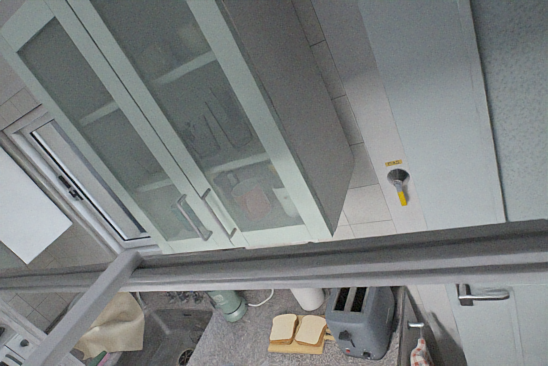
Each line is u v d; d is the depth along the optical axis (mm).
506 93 659
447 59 643
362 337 989
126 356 1677
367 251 277
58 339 338
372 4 630
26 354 1740
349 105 903
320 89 841
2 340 1724
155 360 1765
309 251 302
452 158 761
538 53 602
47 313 2183
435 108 707
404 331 1144
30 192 1681
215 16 536
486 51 628
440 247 238
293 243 1316
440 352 1445
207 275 349
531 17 574
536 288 899
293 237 799
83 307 369
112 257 1964
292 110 685
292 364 1158
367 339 989
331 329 1036
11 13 1099
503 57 624
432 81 676
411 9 613
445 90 678
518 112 673
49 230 1727
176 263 392
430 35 628
